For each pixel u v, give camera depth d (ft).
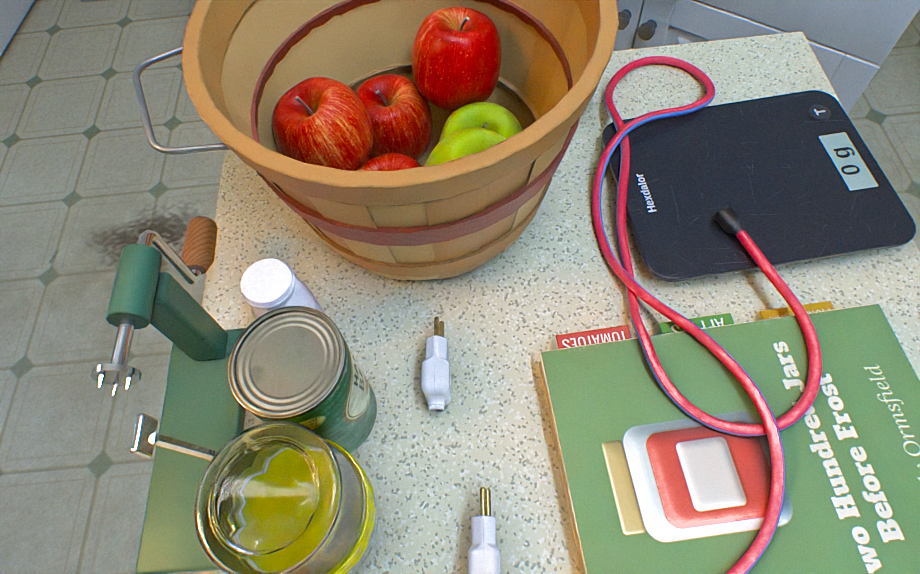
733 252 1.575
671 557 1.227
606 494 1.294
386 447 1.451
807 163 1.696
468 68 1.562
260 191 1.861
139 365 4.305
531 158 1.140
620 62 2.022
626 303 1.591
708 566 1.214
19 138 5.501
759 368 1.404
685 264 1.568
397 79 1.697
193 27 1.307
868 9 2.811
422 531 1.354
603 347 1.456
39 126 5.558
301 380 1.172
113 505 3.841
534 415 1.463
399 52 1.810
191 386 1.521
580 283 1.629
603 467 1.321
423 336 1.585
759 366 1.406
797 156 1.711
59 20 6.305
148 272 1.230
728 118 1.796
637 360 1.434
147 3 6.340
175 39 6.023
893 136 4.819
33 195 5.155
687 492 1.284
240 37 1.453
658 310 1.499
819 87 1.907
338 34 1.700
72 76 5.862
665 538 1.244
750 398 1.372
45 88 5.806
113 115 5.559
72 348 4.410
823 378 1.382
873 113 4.947
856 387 1.367
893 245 1.558
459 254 1.469
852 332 1.431
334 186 1.073
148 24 6.169
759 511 1.257
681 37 3.524
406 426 1.472
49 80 5.858
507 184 1.228
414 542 1.344
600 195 1.724
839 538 1.222
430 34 1.553
